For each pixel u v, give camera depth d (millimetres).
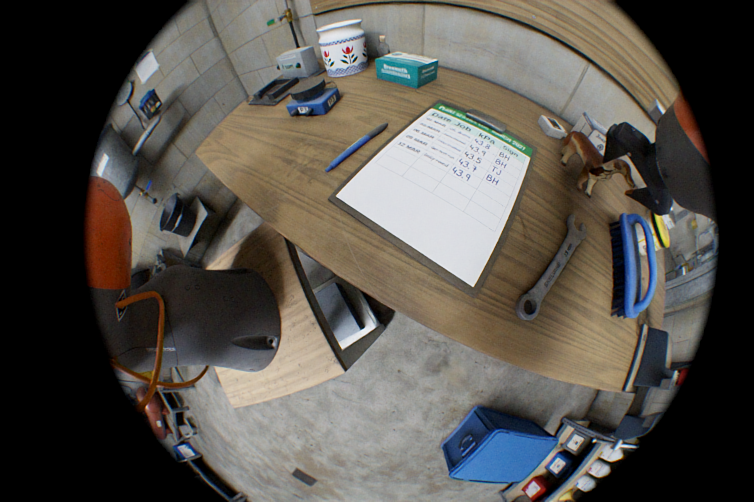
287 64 386
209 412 589
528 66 289
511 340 181
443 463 616
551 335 177
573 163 283
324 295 829
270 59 571
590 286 194
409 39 374
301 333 300
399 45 405
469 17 242
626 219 184
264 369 267
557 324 181
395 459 648
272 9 263
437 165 264
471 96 354
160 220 589
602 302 182
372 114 324
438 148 277
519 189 250
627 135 88
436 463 620
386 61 330
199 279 178
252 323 244
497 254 216
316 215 245
